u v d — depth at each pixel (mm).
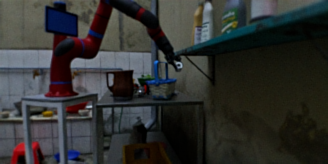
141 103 1082
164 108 2389
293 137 564
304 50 527
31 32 2590
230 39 532
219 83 1008
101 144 1060
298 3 540
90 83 2787
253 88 748
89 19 2724
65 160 1167
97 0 2727
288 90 586
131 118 2936
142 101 1130
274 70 642
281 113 613
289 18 335
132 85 1176
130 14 1153
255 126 738
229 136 921
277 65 629
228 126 928
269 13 509
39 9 2589
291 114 574
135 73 2900
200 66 1253
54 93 1272
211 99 1101
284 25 359
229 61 914
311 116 506
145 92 1416
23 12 2550
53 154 2171
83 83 2769
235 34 503
